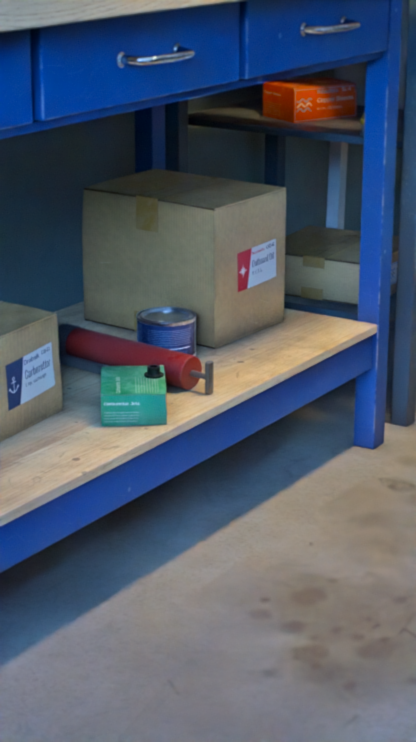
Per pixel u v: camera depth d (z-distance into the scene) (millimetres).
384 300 2813
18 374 2241
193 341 2608
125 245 2719
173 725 1967
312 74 3656
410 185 2860
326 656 2139
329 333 2755
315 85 3094
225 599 2303
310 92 3077
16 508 2011
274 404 2557
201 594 2318
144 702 2020
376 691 2050
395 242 3232
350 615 2256
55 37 1900
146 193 2689
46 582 2355
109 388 2311
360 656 2140
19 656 2136
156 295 2706
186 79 2153
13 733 1947
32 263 2905
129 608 2274
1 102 1838
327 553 2457
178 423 2312
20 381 2247
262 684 2066
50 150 2889
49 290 2962
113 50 2002
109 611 2265
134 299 2739
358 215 3983
